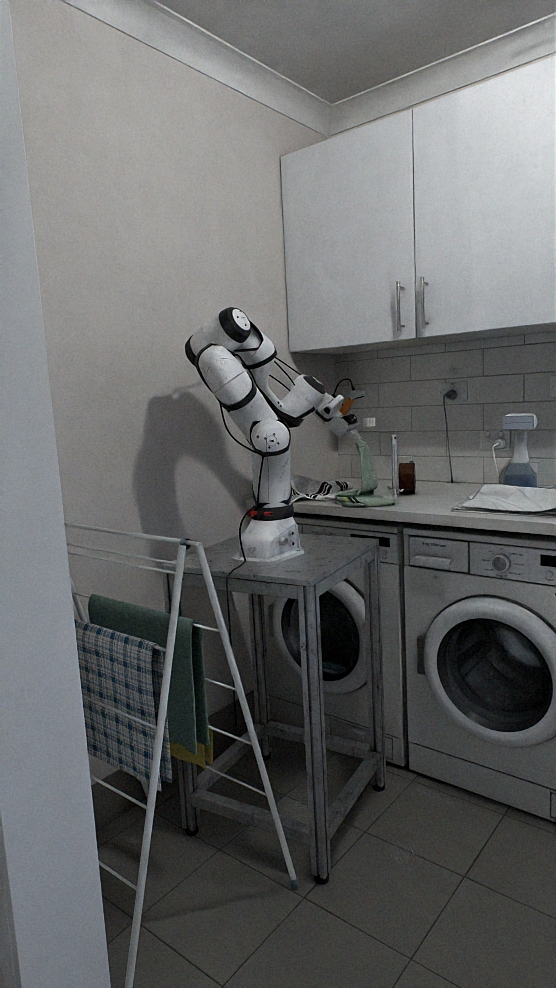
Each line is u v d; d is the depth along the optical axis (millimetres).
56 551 1023
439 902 1588
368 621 1958
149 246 1968
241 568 1678
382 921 1540
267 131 2369
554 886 1621
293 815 1945
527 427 2107
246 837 1859
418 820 1894
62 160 1724
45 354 990
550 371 2237
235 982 1400
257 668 2205
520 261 1932
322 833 1633
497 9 1973
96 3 1767
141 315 1957
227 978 1410
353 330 2332
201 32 1996
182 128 2048
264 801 2020
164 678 1291
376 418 2702
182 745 1528
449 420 2497
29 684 998
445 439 2519
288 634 2347
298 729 2178
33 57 1647
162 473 2055
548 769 1821
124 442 1931
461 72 2268
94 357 1833
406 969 1410
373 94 2452
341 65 2251
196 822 1883
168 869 1748
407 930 1511
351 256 2293
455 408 2474
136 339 1947
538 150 1857
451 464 2519
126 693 1399
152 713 1349
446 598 1944
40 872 1032
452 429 2494
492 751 1923
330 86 2397
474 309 2041
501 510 1840
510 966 1405
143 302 1960
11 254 940
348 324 2342
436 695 1964
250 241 2327
